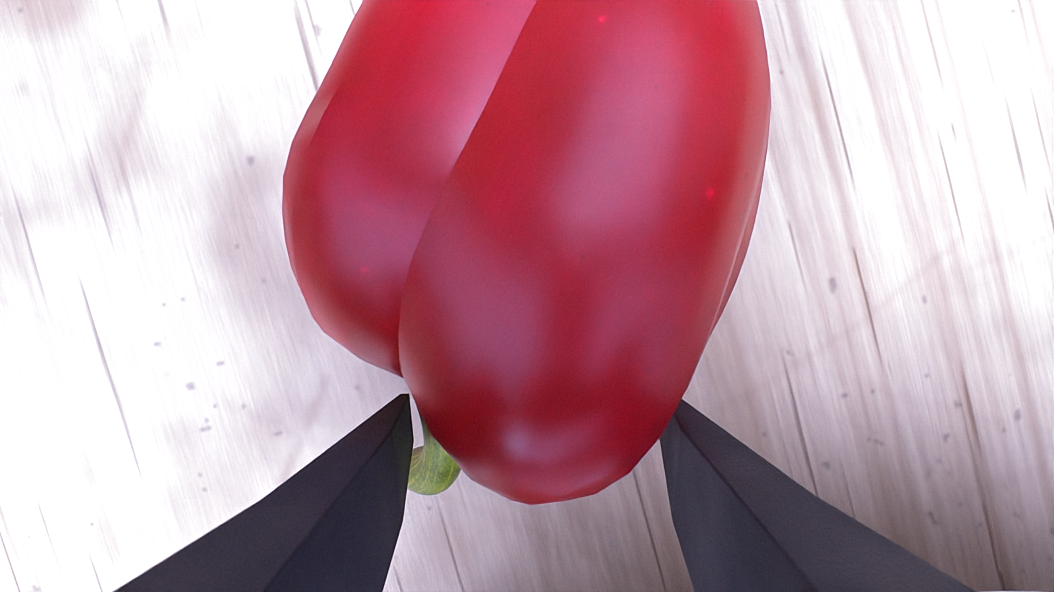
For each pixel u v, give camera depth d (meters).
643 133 0.082
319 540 0.084
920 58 0.154
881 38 0.153
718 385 0.156
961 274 0.156
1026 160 0.155
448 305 0.085
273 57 0.150
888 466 0.158
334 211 0.089
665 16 0.086
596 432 0.084
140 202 0.151
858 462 0.158
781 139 0.154
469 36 0.088
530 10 0.089
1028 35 0.154
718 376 0.156
